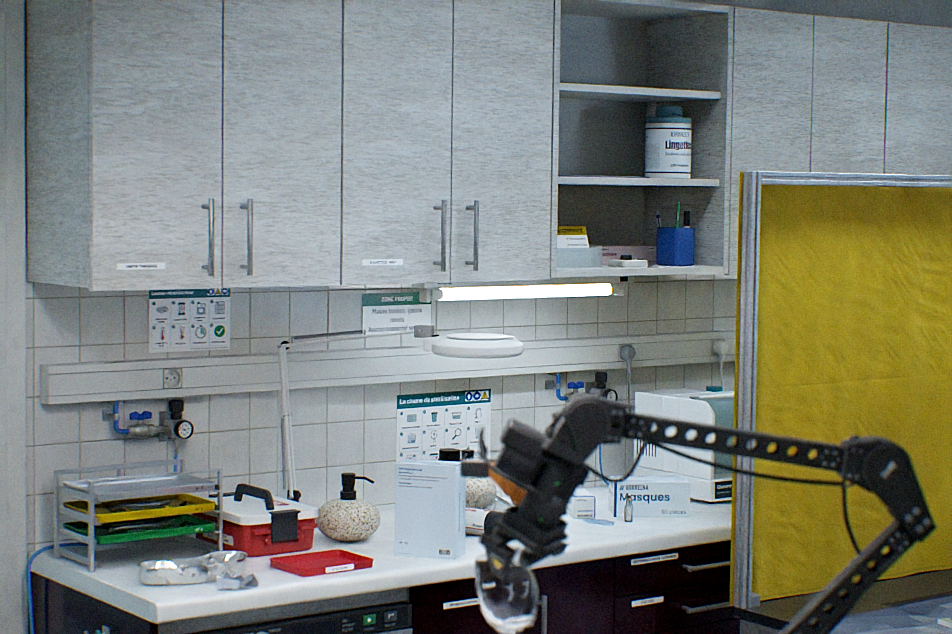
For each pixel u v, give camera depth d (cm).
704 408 476.2
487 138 432.9
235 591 367.9
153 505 400.2
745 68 482.3
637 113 502.2
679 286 518.4
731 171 481.6
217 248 391.6
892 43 516.2
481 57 430.4
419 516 404.1
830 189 448.1
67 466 409.9
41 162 393.0
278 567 389.0
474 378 476.8
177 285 386.4
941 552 482.3
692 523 449.7
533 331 487.6
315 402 448.1
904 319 467.6
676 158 477.6
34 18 393.6
